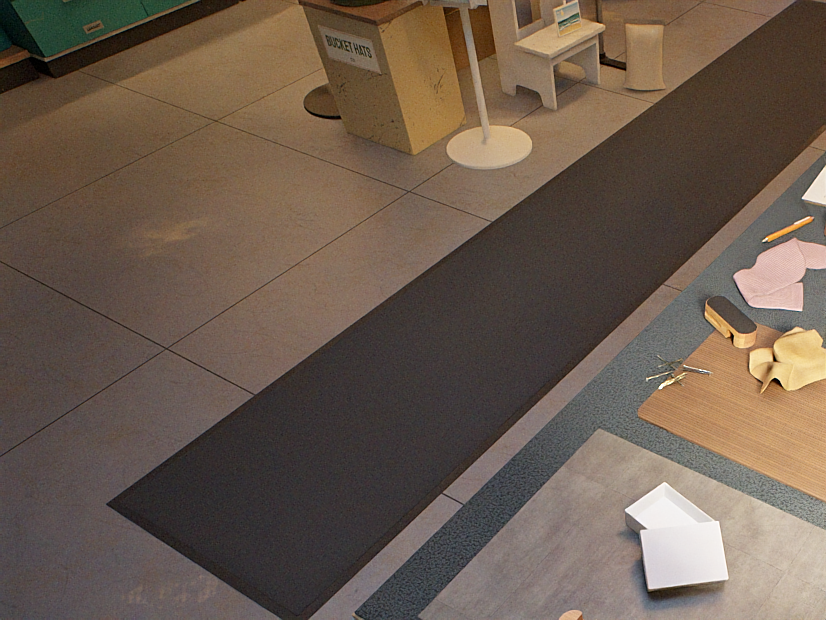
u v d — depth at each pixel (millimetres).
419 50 2923
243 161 3143
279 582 1912
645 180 3004
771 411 1139
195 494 2086
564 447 1107
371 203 2942
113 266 2723
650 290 2592
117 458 2175
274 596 1888
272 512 2045
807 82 3480
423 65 2972
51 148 3230
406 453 2164
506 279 2638
